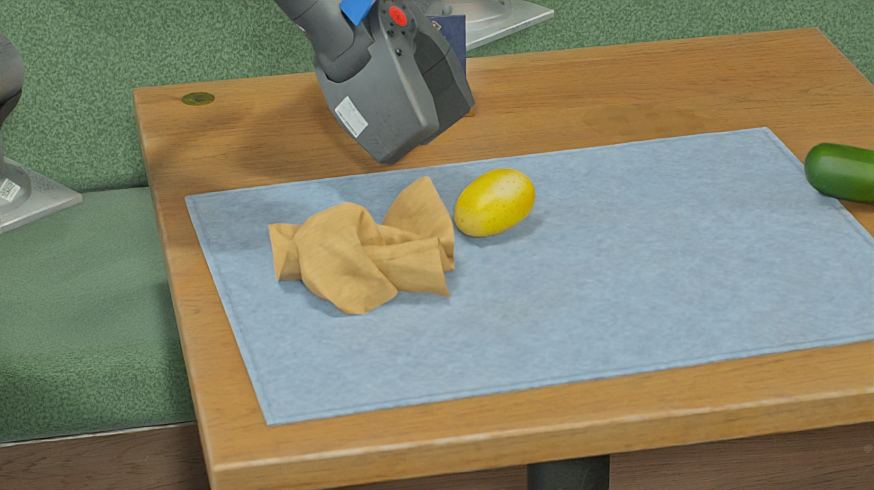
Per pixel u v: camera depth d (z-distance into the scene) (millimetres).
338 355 1685
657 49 2230
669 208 1902
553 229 1869
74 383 2272
